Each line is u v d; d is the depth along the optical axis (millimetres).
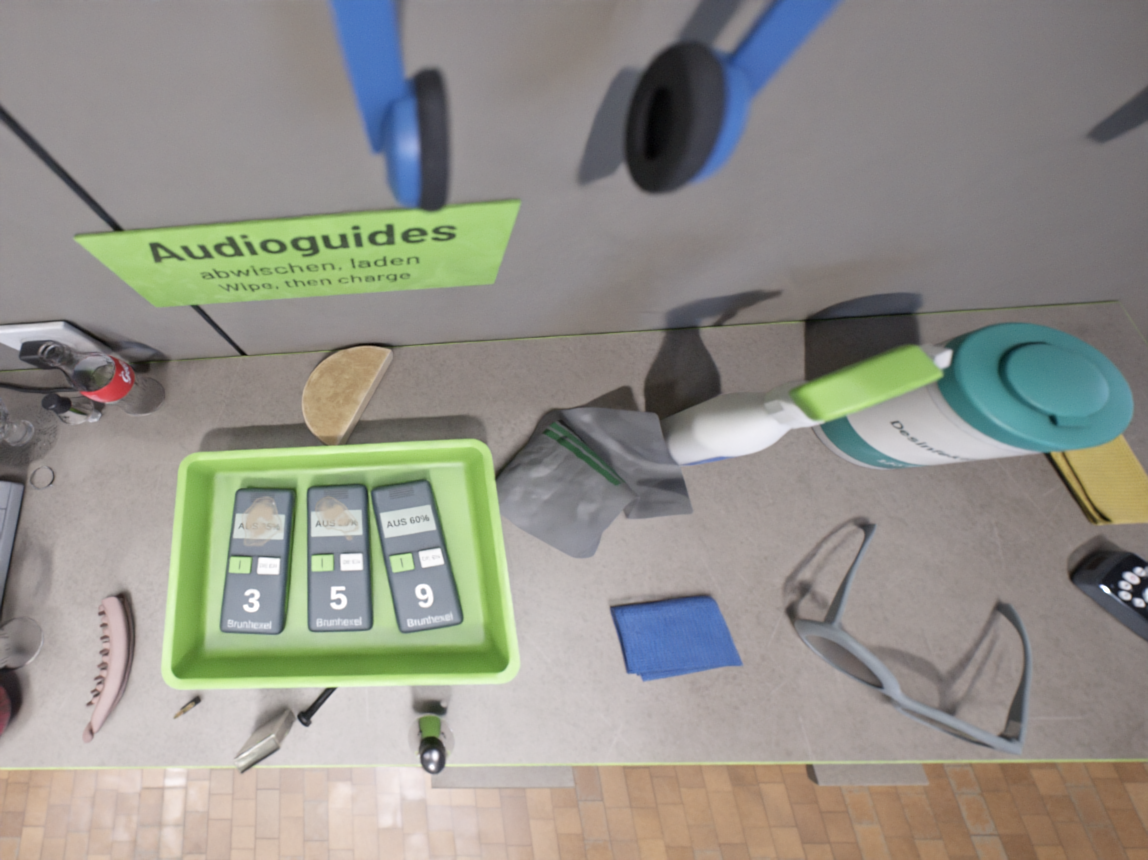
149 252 374
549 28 221
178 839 1169
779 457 523
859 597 473
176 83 241
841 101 268
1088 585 450
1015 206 370
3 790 1232
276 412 586
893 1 215
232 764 467
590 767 1153
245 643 499
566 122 274
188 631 487
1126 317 544
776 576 484
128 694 495
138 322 512
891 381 312
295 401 589
